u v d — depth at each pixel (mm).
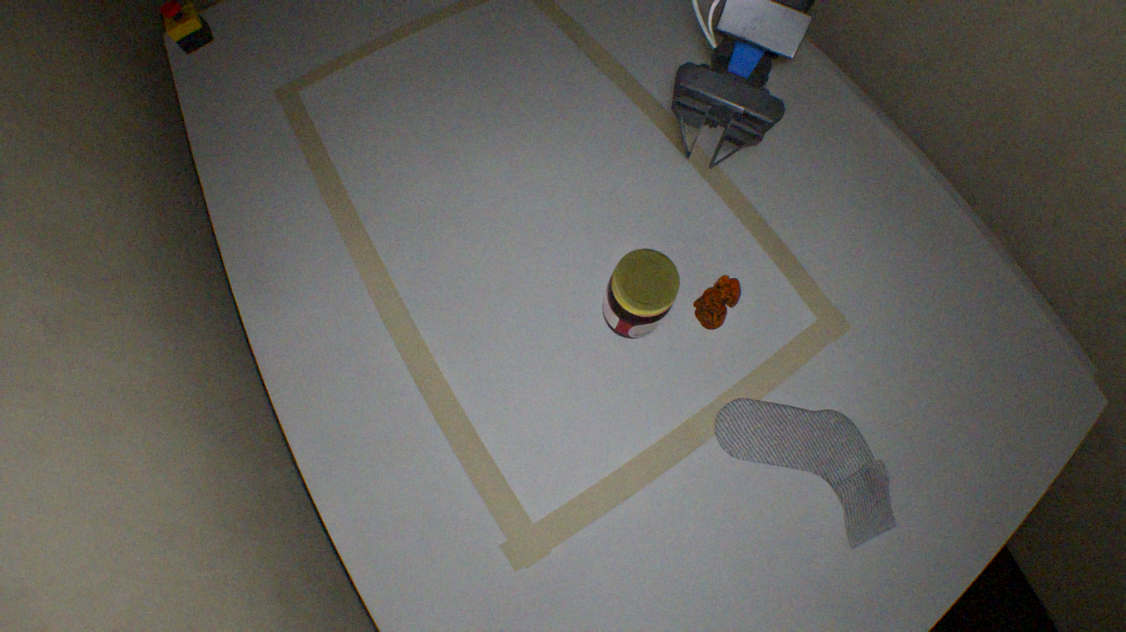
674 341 526
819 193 592
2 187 334
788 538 460
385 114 625
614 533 463
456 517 466
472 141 608
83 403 331
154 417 406
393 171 594
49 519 256
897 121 837
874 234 575
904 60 748
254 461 534
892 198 594
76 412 320
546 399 505
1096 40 469
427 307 535
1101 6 444
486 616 436
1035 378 514
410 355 518
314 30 689
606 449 490
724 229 571
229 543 415
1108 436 700
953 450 487
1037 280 720
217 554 391
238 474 490
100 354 374
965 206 599
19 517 237
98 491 305
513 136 611
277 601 431
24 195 356
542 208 576
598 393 508
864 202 590
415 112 625
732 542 460
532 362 517
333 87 645
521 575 449
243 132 620
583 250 559
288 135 616
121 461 341
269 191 586
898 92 798
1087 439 745
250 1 722
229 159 605
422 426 494
